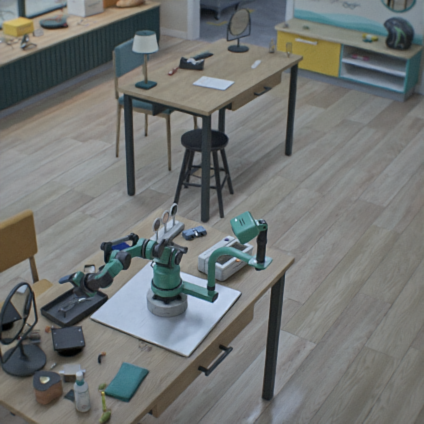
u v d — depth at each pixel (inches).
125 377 87.38
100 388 78.93
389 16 244.79
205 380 129.57
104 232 171.04
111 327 96.21
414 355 135.45
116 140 201.72
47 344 93.06
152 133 218.35
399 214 180.38
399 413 122.48
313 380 129.79
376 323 143.76
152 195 186.34
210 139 164.89
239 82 174.31
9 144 211.10
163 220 119.80
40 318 97.56
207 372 92.86
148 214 178.35
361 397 126.00
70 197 184.83
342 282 155.58
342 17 254.91
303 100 243.11
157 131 219.61
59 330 92.86
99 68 262.26
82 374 80.88
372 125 226.96
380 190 190.78
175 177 194.81
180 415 122.07
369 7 247.44
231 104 169.20
